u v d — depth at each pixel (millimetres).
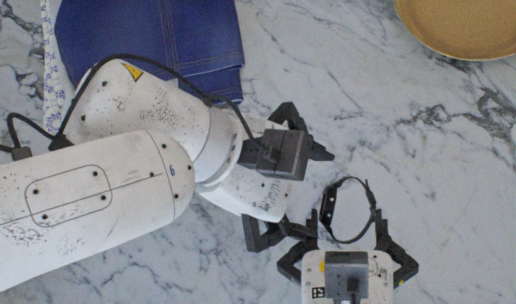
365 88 907
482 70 891
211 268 855
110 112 505
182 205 472
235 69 933
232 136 602
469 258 812
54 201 399
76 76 946
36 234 394
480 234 820
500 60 892
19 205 392
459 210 833
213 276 851
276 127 651
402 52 917
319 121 901
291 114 689
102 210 415
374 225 843
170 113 538
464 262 812
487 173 844
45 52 991
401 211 844
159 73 941
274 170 560
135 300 855
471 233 822
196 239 870
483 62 895
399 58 914
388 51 920
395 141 876
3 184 396
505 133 858
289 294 829
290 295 829
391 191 854
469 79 889
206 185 608
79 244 409
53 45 975
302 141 560
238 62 920
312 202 864
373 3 949
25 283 884
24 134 960
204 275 853
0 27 1029
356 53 926
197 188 621
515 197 829
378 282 667
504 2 912
